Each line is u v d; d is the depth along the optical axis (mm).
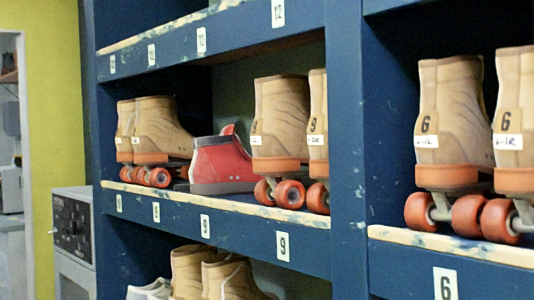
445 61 792
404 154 901
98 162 1850
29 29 3180
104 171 1855
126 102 1771
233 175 1437
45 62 3224
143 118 1640
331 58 905
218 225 1233
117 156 1785
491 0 1004
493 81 1010
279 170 1123
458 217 789
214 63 1984
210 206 1258
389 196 885
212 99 2053
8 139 6498
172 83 1975
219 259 1403
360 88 856
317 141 983
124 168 1829
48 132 3236
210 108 2051
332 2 898
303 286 1663
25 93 3167
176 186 1559
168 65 1403
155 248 1949
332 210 919
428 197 841
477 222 797
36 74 3200
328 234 936
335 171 909
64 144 3282
